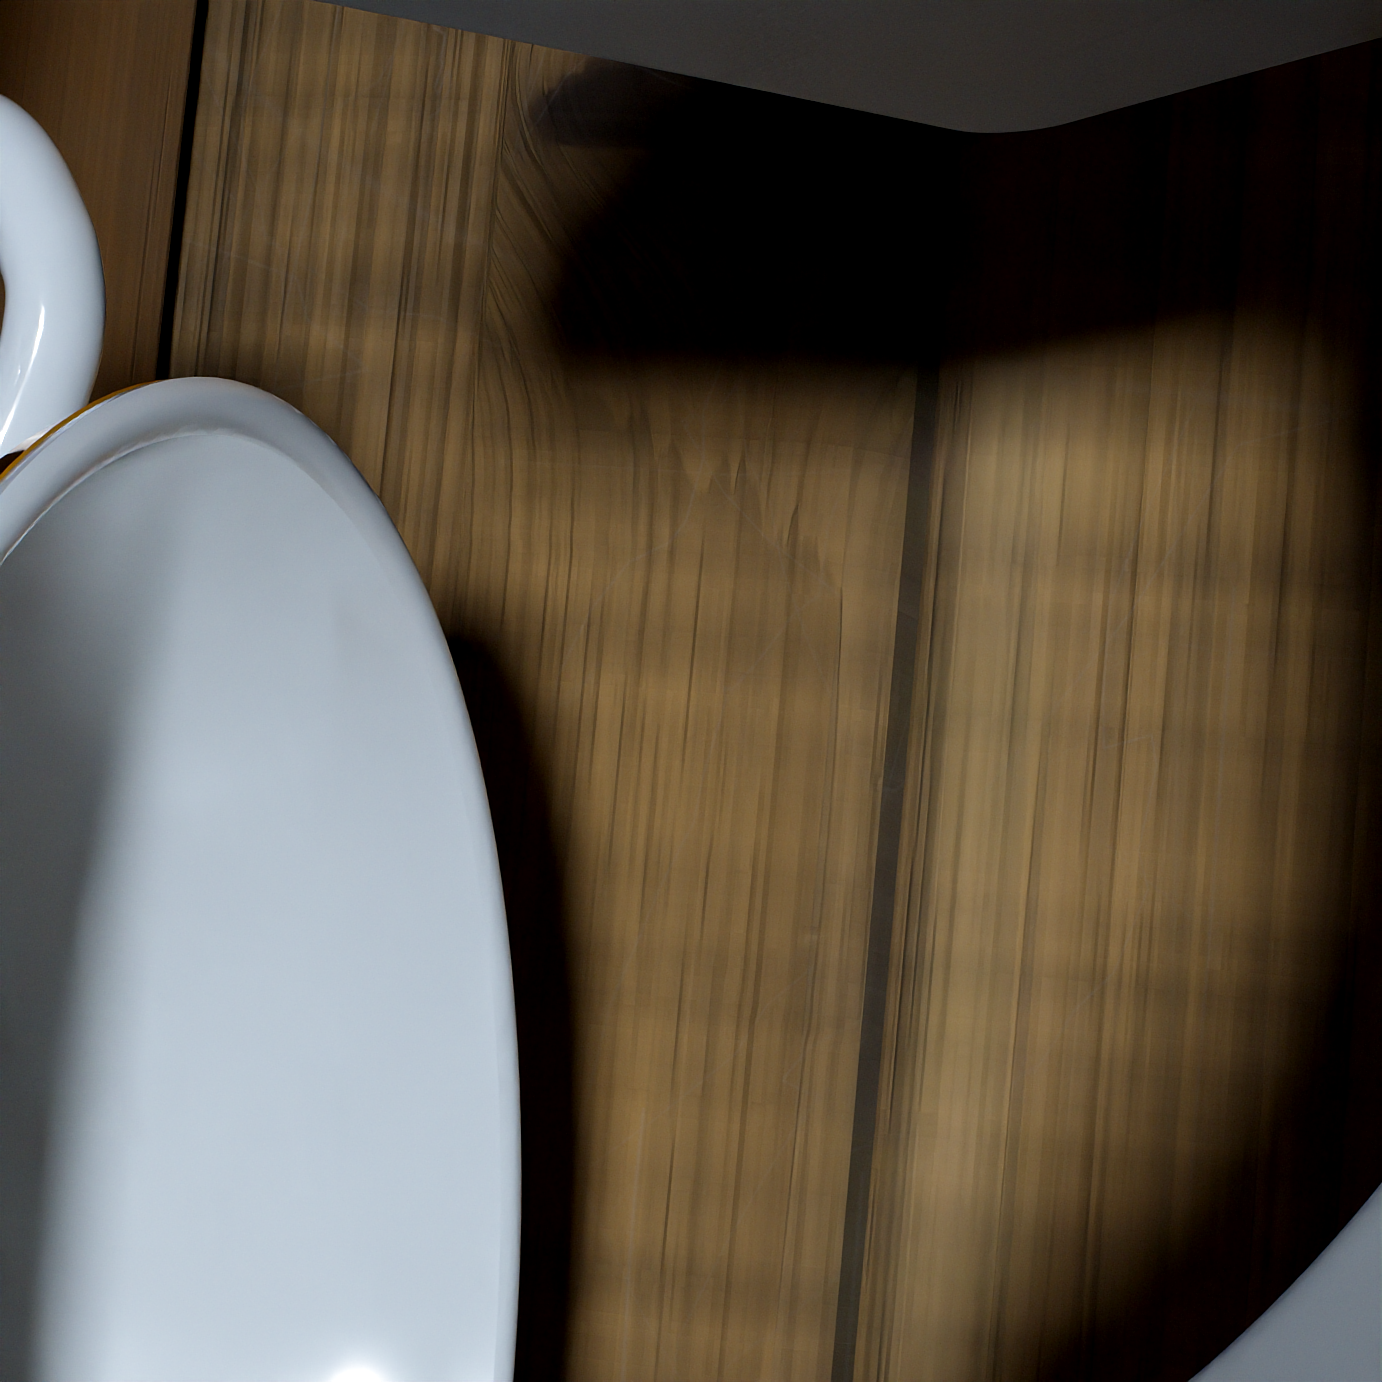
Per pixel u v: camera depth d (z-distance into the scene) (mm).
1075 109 191
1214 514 310
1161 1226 304
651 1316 317
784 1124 316
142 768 237
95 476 202
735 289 326
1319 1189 300
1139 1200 305
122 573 222
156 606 226
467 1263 249
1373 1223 96
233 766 237
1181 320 313
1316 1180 301
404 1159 248
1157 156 315
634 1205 318
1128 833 309
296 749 237
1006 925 311
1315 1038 302
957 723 315
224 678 232
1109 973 308
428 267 335
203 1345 249
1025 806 312
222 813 239
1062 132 318
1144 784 309
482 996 246
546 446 329
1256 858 305
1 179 212
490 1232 249
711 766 321
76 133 318
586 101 332
